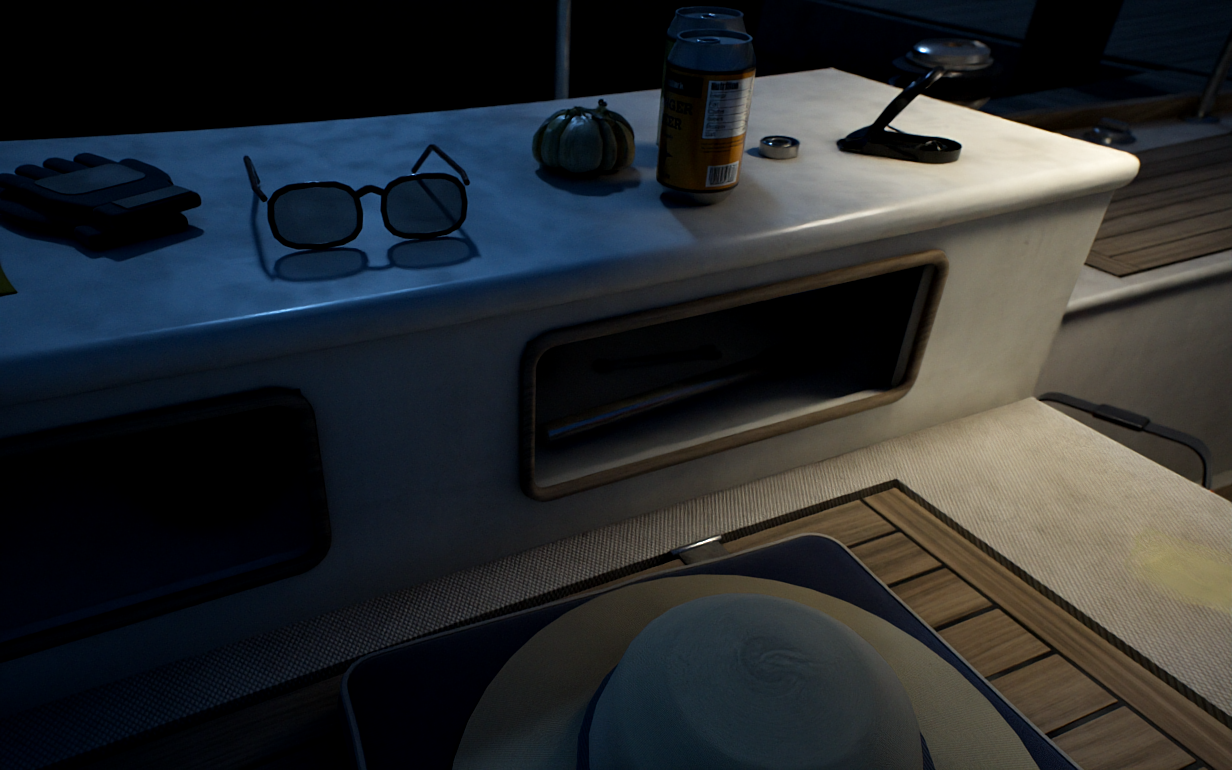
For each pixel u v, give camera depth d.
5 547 0.700
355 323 0.572
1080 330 1.245
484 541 0.736
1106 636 0.716
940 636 0.639
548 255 0.642
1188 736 0.637
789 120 0.941
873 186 0.778
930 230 0.788
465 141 0.855
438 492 0.687
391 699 0.567
